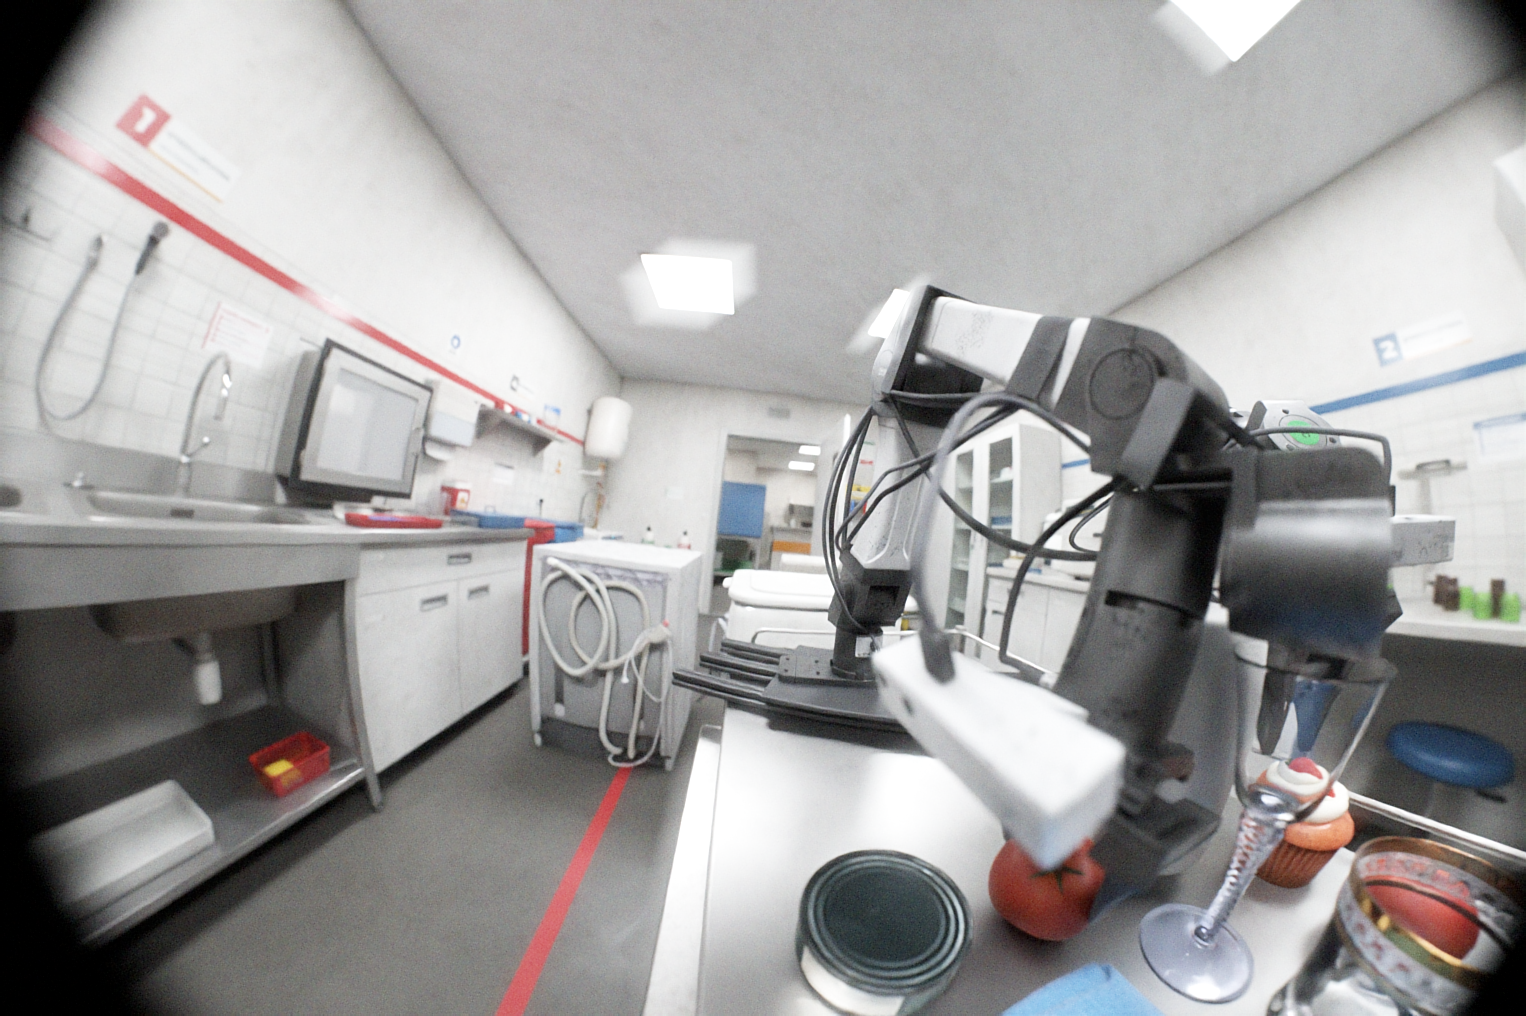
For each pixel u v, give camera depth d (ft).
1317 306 1.757
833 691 1.227
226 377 0.829
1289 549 0.177
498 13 1.344
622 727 3.677
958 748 0.248
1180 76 1.317
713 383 12.710
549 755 3.354
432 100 1.993
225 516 1.021
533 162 3.502
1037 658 4.836
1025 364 0.566
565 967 0.978
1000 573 6.099
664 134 3.424
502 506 6.367
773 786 0.760
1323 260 1.507
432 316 3.774
